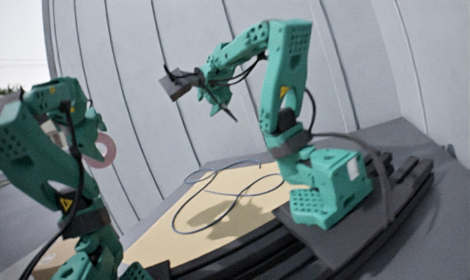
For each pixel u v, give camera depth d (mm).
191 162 755
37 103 113
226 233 294
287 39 216
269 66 239
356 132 564
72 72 891
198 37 703
